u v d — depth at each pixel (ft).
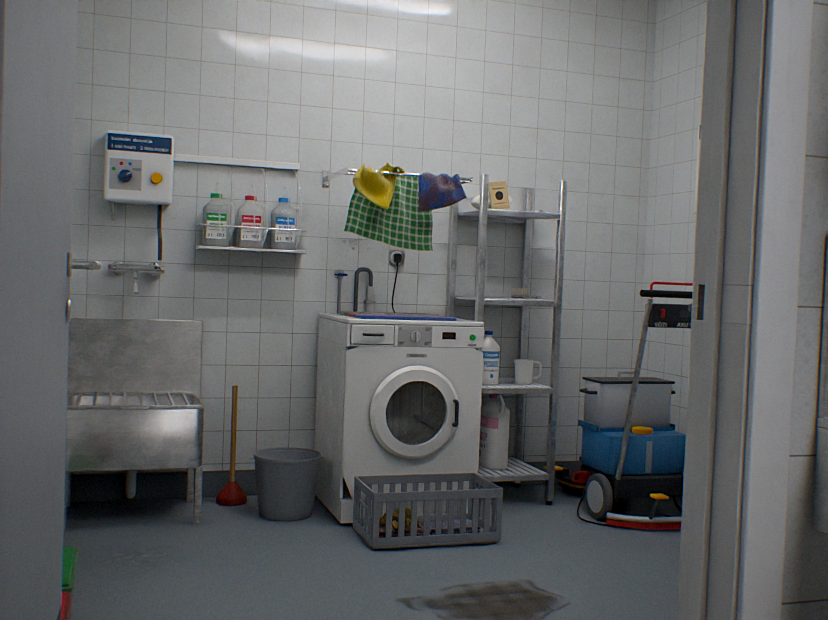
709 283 4.097
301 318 13.920
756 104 3.886
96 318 12.904
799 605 4.062
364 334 12.112
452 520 11.487
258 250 13.214
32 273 4.318
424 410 14.106
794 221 3.915
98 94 12.871
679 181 14.843
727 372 4.022
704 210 4.211
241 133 13.517
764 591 3.950
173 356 13.254
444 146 14.523
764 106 3.867
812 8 3.898
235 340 13.622
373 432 12.306
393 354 12.346
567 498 14.395
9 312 3.648
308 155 13.845
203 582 9.832
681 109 14.843
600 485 13.022
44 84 4.566
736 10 4.030
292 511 12.420
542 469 15.303
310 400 14.020
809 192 3.981
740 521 3.942
